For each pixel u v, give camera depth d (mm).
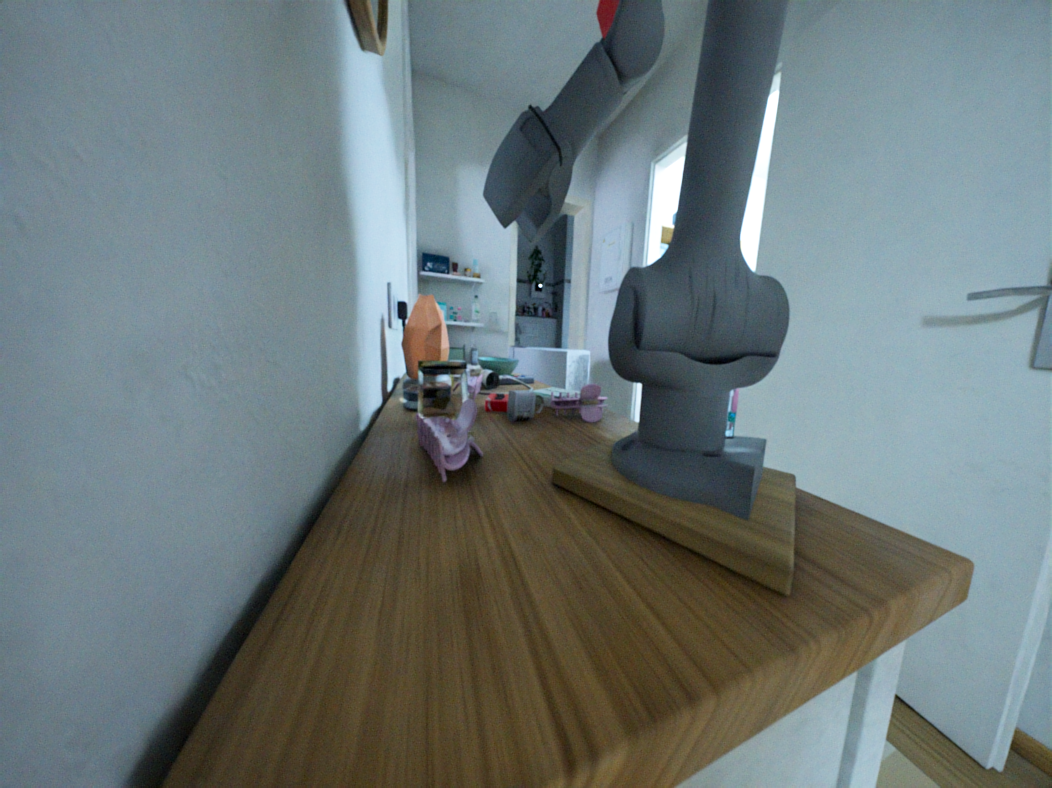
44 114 64
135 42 85
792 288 1251
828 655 126
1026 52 729
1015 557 750
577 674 106
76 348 71
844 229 1086
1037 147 718
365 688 99
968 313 822
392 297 645
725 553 160
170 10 98
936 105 878
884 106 987
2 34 56
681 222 210
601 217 2735
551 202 439
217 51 120
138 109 87
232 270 128
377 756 84
